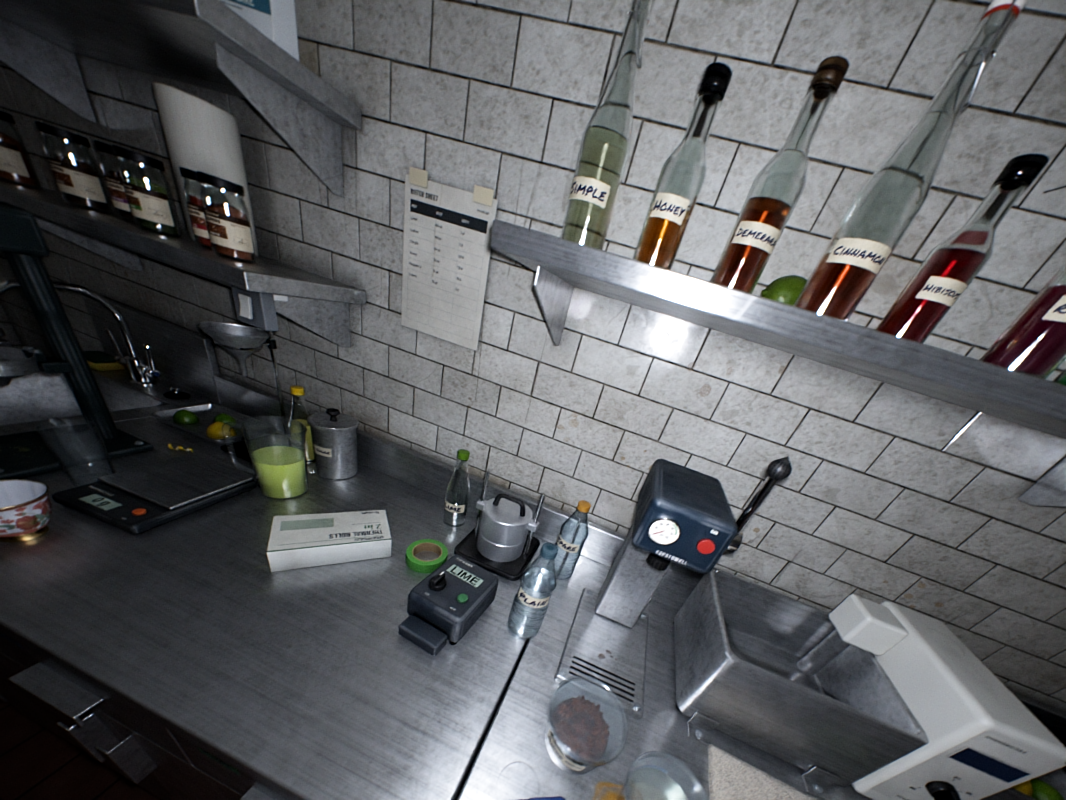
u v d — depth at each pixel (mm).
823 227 512
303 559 619
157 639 468
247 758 392
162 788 726
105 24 517
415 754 437
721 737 570
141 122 746
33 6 536
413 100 589
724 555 799
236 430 949
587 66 509
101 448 728
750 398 640
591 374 705
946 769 466
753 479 704
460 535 830
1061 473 543
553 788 447
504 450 847
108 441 752
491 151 589
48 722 798
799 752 534
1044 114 414
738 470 707
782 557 760
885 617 570
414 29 547
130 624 475
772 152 493
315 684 474
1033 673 712
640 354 662
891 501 648
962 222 471
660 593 849
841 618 611
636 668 620
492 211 622
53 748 944
